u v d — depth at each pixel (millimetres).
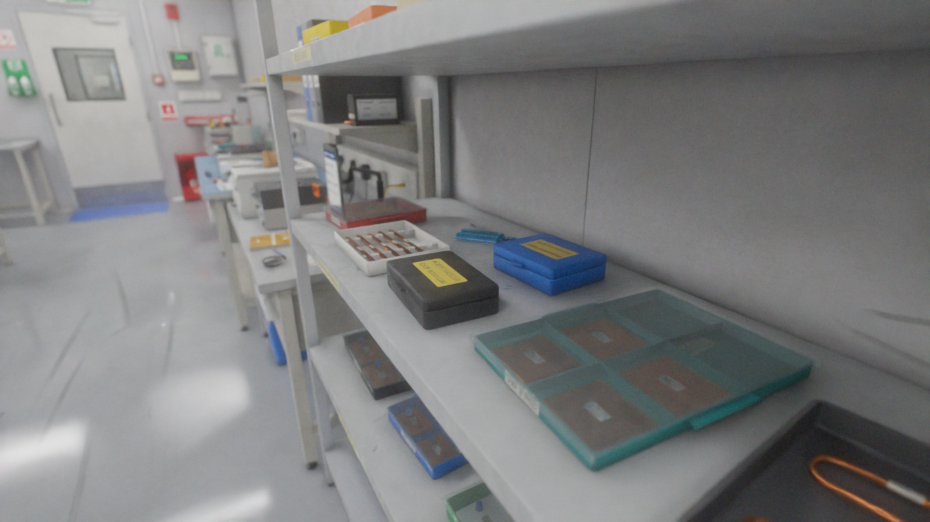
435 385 549
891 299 558
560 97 986
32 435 1841
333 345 1407
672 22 264
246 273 2907
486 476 450
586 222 987
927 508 382
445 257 822
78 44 4938
